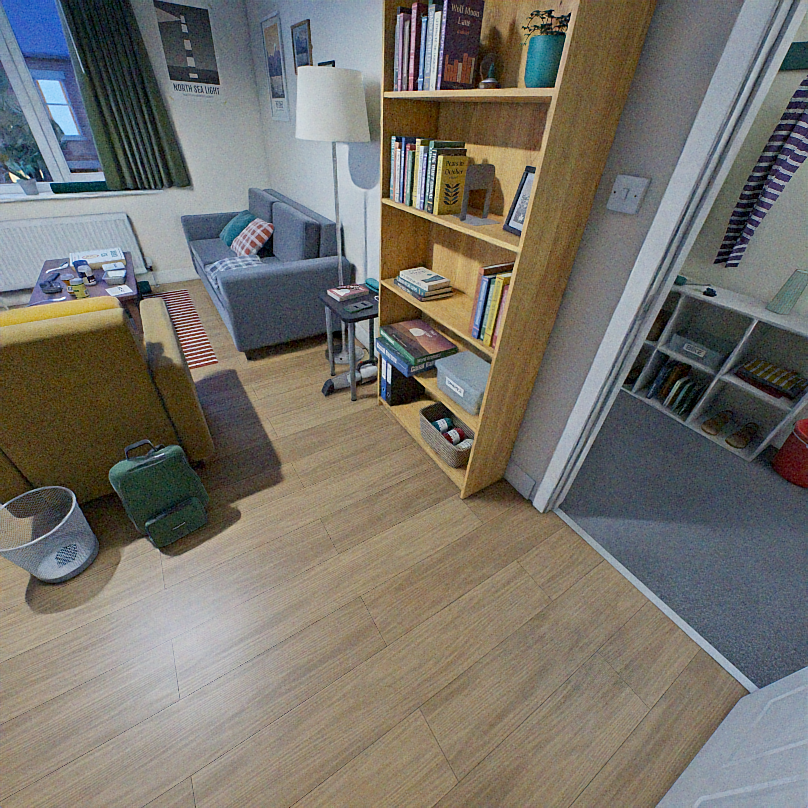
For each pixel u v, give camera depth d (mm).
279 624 1253
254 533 1518
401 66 1234
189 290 3461
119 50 2543
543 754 1019
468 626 1276
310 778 961
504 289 1150
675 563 1495
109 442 1415
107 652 1161
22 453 1273
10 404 1178
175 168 3066
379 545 1503
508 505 1688
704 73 798
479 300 1248
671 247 953
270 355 2614
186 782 942
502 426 1523
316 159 2572
